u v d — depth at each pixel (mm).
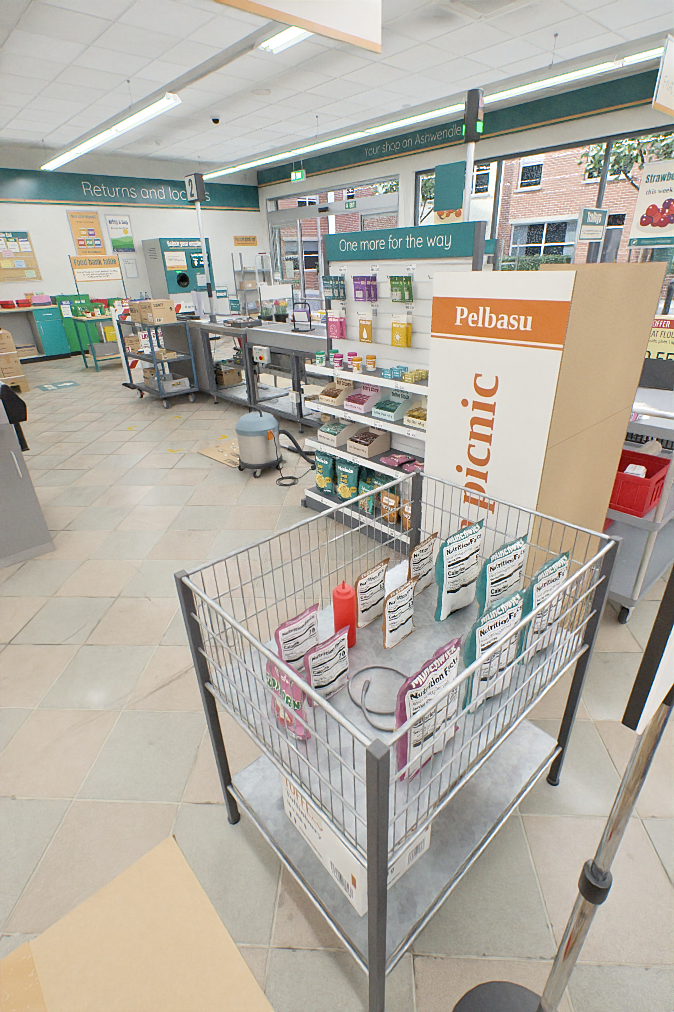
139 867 368
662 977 1087
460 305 1321
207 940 327
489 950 1139
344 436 2884
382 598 1340
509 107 6518
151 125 6885
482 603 1205
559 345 1164
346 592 1176
